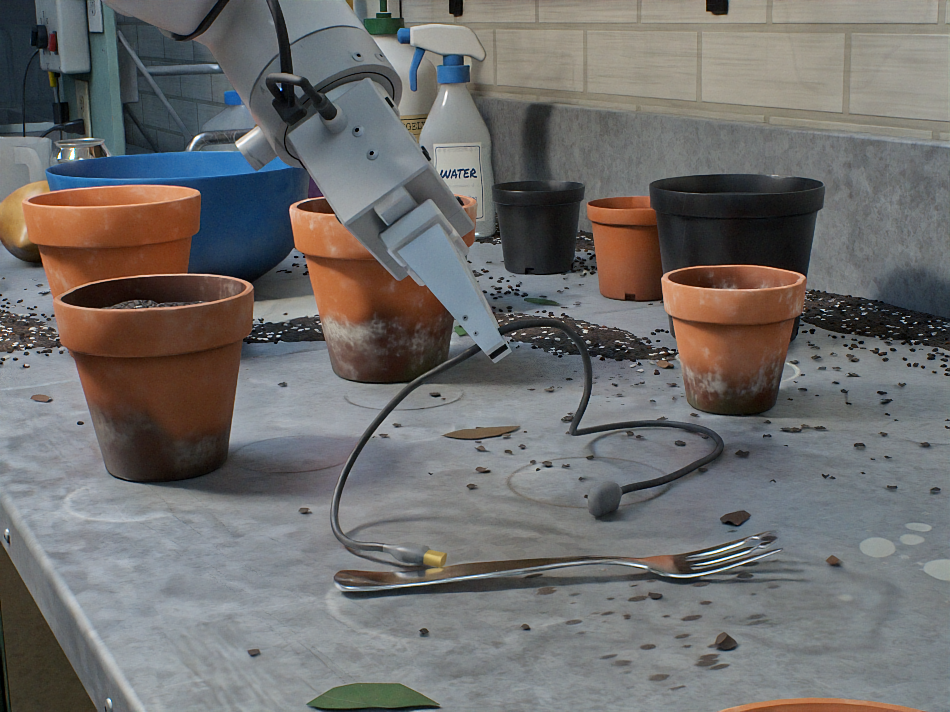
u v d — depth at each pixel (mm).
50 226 1054
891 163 1196
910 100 1199
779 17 1332
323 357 1101
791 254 1078
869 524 728
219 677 577
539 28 1717
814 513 746
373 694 558
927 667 572
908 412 922
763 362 910
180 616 636
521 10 1750
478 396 982
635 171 1533
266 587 666
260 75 753
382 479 814
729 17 1397
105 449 821
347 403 972
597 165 1599
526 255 1408
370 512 762
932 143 1154
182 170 1480
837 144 1251
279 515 760
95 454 872
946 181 1145
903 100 1206
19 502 789
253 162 771
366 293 992
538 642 602
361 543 695
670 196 1079
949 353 1071
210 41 772
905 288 1200
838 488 783
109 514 767
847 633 605
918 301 1188
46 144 2903
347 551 708
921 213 1173
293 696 560
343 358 1023
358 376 1021
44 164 2885
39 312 1290
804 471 812
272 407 966
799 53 1314
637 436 879
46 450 882
